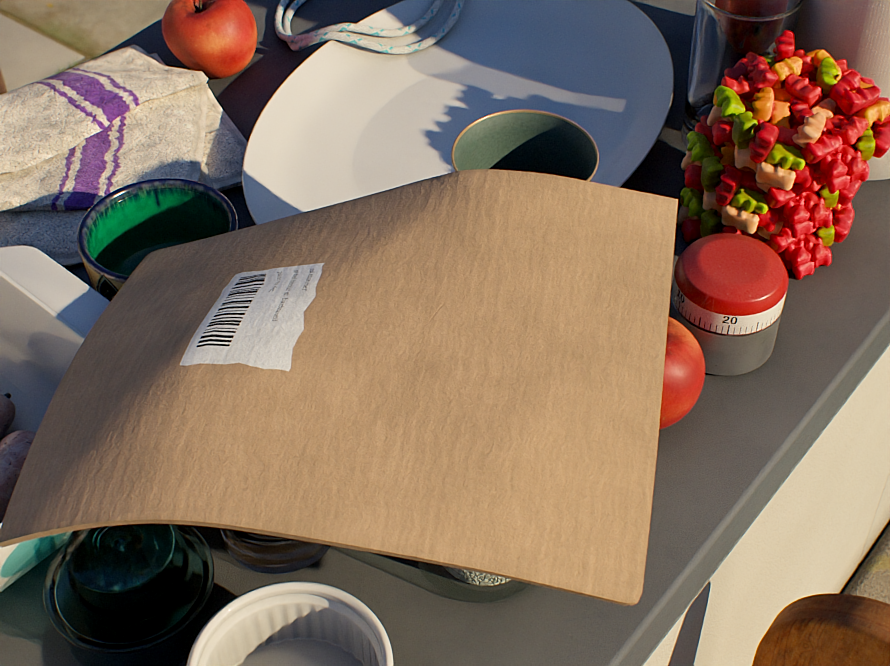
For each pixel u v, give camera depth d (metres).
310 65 0.961
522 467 0.598
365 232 0.688
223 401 0.613
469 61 0.997
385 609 0.680
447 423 0.607
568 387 0.624
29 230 0.857
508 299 0.650
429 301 0.649
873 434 0.954
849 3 0.827
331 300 0.653
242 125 0.957
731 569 0.772
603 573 0.584
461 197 0.682
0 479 0.700
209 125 0.938
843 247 0.862
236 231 0.745
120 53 0.987
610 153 0.908
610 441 0.612
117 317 0.705
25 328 0.768
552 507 0.592
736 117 0.788
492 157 0.743
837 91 0.801
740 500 0.725
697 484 0.732
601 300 0.653
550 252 0.664
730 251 0.768
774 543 0.840
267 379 0.619
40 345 0.764
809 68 0.820
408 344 0.633
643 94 0.946
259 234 0.728
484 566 0.576
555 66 0.990
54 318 0.741
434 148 0.927
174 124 0.919
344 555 0.703
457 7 1.009
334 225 0.704
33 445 0.650
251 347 0.633
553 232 0.669
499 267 0.659
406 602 0.682
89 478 0.610
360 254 0.674
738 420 0.763
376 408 0.611
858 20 0.830
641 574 0.587
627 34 0.994
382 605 0.681
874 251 0.859
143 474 0.598
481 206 0.677
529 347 0.635
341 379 0.620
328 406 0.611
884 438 1.000
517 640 0.666
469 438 0.603
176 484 0.591
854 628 0.671
